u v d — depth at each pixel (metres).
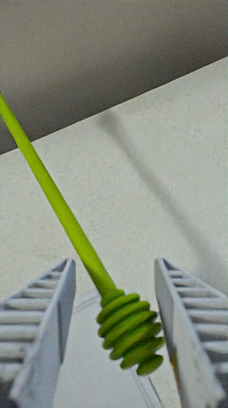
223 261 0.230
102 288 0.139
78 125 0.302
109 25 0.296
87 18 0.283
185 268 0.230
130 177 0.270
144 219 0.251
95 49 0.307
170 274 0.128
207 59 0.381
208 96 0.305
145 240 0.242
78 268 0.236
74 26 0.283
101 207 0.259
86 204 0.261
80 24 0.284
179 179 0.265
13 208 0.265
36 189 0.272
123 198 0.261
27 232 0.254
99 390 0.198
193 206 0.252
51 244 0.247
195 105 0.301
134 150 0.283
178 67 0.370
